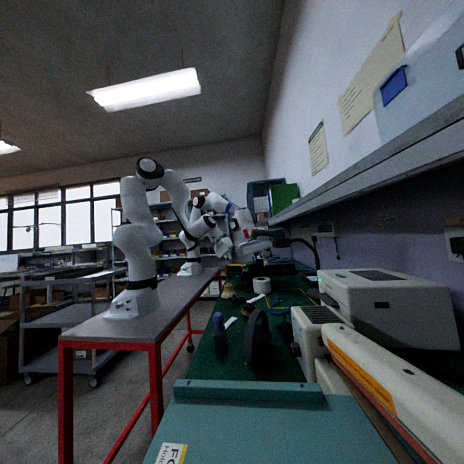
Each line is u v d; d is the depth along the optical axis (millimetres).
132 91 1553
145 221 696
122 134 2671
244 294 739
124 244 563
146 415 918
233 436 164
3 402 1079
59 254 3370
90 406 999
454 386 258
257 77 1901
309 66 997
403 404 120
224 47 1571
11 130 2378
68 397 496
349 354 184
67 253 3345
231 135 2951
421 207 408
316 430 162
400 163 250
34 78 1699
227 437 163
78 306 1525
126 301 590
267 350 327
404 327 331
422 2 405
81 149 2975
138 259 617
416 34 424
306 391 190
